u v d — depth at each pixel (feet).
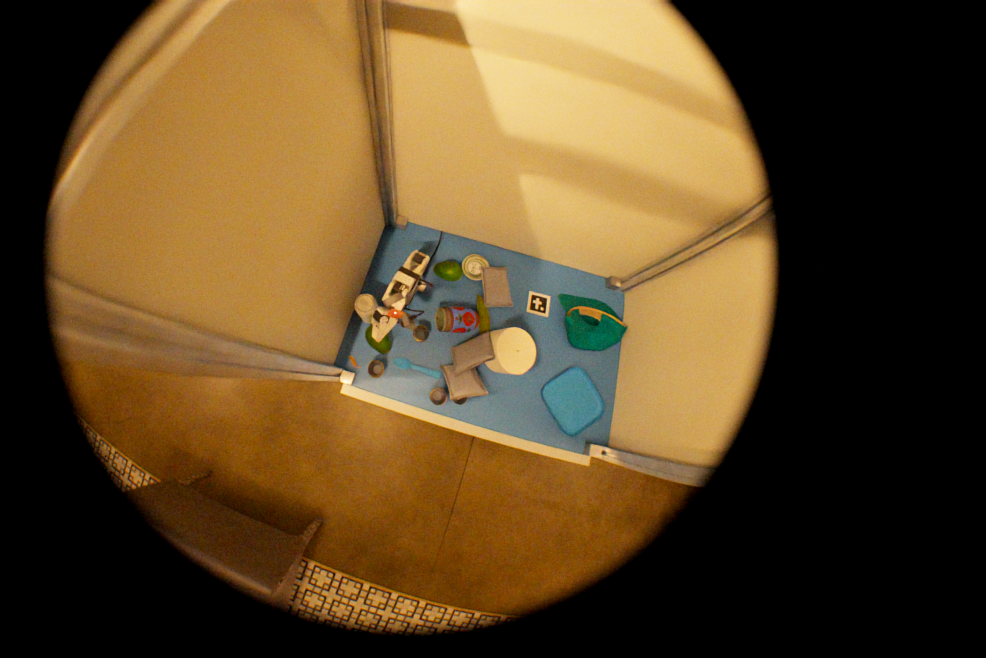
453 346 3.387
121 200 0.697
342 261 2.622
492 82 1.881
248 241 1.293
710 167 1.838
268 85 1.116
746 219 1.928
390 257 3.733
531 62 1.683
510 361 2.982
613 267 3.404
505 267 3.657
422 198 3.325
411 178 3.060
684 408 2.224
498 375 3.288
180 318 1.013
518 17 1.480
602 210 2.625
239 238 1.228
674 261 2.701
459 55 1.781
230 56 0.893
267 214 1.375
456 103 2.112
